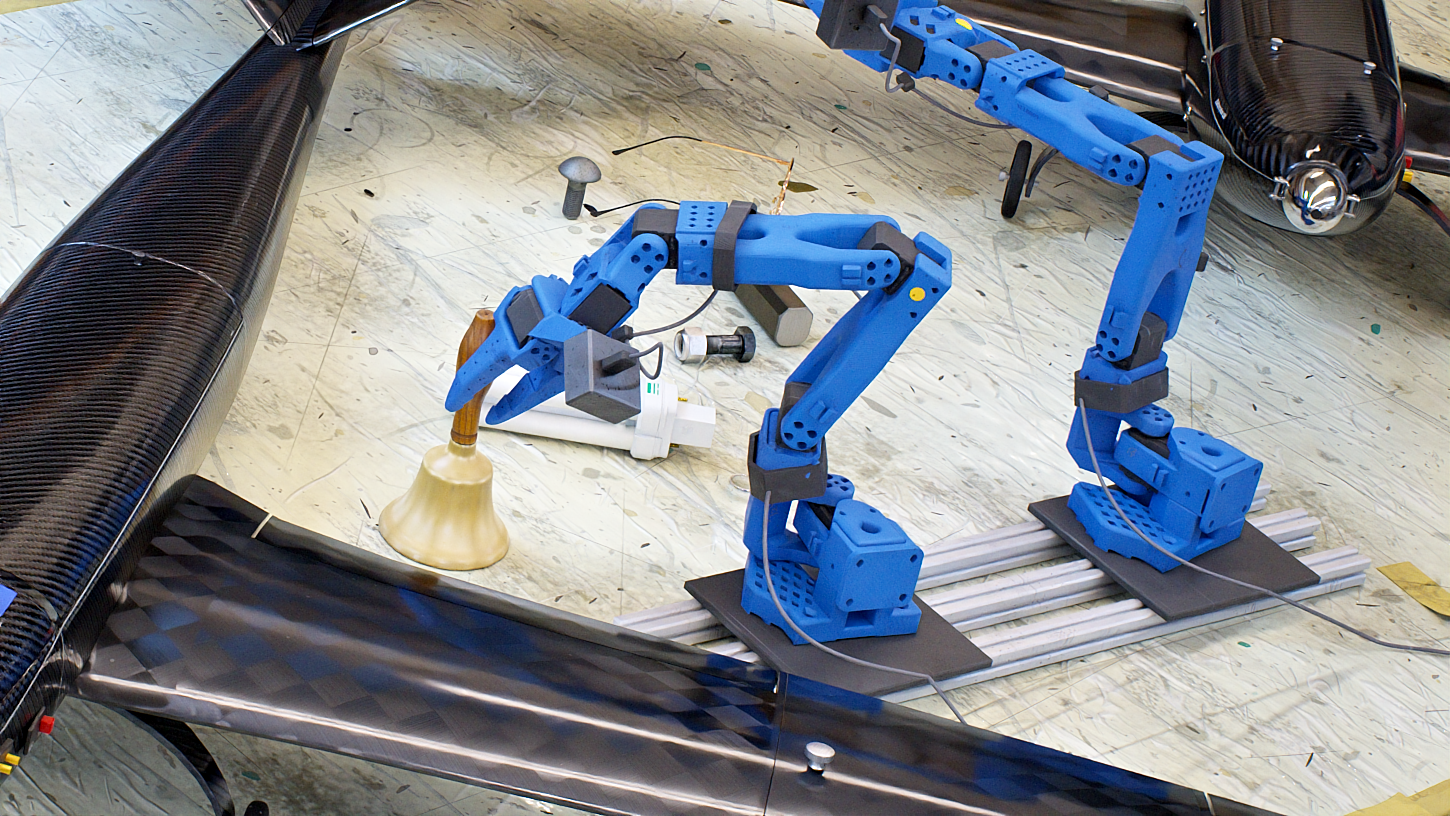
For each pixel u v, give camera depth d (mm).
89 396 2214
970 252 2986
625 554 2530
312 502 2520
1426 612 2637
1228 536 2610
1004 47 2628
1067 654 2503
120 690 2070
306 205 2870
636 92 3130
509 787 2063
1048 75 2614
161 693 2072
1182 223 2556
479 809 2265
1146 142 2548
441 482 2472
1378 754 2476
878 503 2639
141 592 2137
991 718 2437
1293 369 2909
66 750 2246
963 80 2615
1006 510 2660
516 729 2090
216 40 3083
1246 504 2586
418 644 2149
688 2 3299
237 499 2326
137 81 2997
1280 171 2652
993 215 3047
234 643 2109
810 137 3113
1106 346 2571
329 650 2121
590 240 2895
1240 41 2866
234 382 2418
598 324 2378
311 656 2113
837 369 2377
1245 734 2470
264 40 2866
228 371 2384
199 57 3051
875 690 2392
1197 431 2589
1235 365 2899
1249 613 2598
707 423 2626
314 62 2848
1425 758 2481
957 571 2562
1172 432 2582
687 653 2242
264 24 2855
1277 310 2989
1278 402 2861
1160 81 2965
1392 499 2764
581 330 2347
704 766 2091
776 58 3232
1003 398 2795
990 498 2670
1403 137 2784
